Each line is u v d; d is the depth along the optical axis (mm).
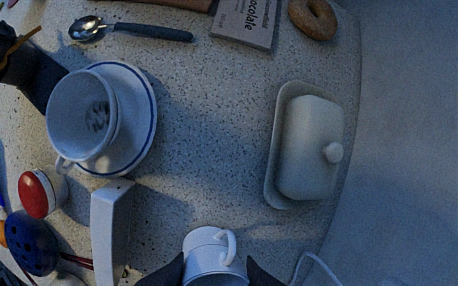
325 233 262
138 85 174
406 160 159
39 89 147
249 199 227
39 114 158
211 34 196
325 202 255
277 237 242
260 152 225
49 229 166
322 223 258
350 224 225
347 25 244
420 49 132
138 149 180
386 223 164
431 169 118
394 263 126
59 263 171
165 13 187
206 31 200
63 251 174
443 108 106
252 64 215
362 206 214
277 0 215
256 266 137
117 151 180
